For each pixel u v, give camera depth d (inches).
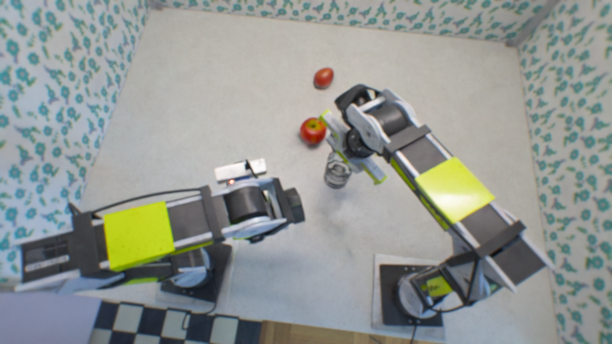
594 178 28.40
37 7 26.53
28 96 26.66
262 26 42.87
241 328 55.20
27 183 27.54
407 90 39.66
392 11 39.96
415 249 32.98
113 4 35.81
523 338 30.25
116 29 36.83
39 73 27.45
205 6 42.78
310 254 32.68
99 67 34.76
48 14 27.65
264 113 38.28
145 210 16.35
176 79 39.79
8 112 25.10
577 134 30.80
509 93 39.69
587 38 30.95
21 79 25.86
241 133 37.32
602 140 28.06
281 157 36.34
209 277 28.04
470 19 39.69
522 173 36.03
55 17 28.40
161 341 54.36
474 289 16.49
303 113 38.35
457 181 16.50
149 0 42.22
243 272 31.99
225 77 39.99
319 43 42.00
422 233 33.56
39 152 28.38
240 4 41.78
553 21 35.88
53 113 29.40
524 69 40.02
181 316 55.73
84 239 14.98
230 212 17.51
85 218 15.27
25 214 27.70
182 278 25.72
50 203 30.27
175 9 43.71
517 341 30.15
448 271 18.63
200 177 35.39
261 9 42.13
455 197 16.08
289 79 40.00
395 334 30.23
